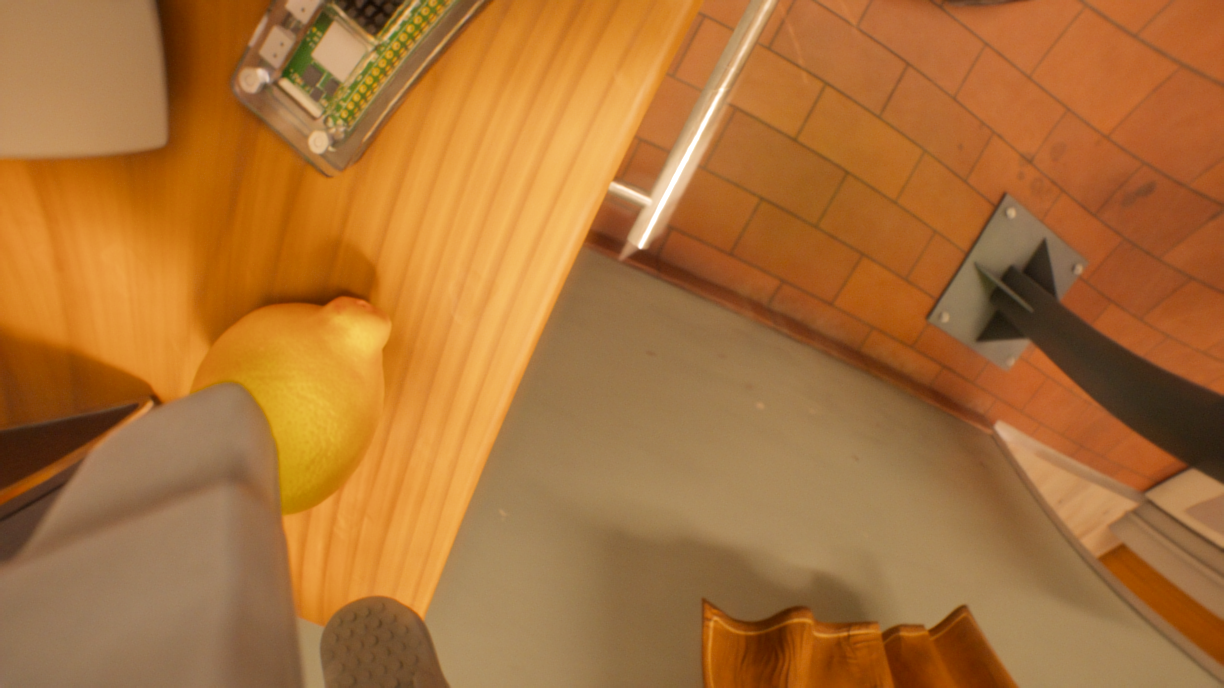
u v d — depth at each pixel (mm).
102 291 140
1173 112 905
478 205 132
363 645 111
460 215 133
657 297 954
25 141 80
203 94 112
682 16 110
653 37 112
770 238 1060
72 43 82
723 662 322
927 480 858
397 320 147
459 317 147
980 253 1054
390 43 106
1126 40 841
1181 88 885
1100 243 1045
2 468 137
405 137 122
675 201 1024
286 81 108
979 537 777
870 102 917
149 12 90
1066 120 908
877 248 1067
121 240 131
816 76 897
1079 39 836
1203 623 1464
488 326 149
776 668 320
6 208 127
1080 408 1303
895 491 778
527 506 473
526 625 375
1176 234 1035
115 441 66
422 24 105
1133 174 964
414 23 104
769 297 1124
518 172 128
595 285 886
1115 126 914
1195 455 642
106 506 57
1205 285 1104
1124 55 852
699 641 425
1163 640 767
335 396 116
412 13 103
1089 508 1541
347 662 108
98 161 120
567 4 108
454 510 185
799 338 1086
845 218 1037
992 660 399
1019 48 844
